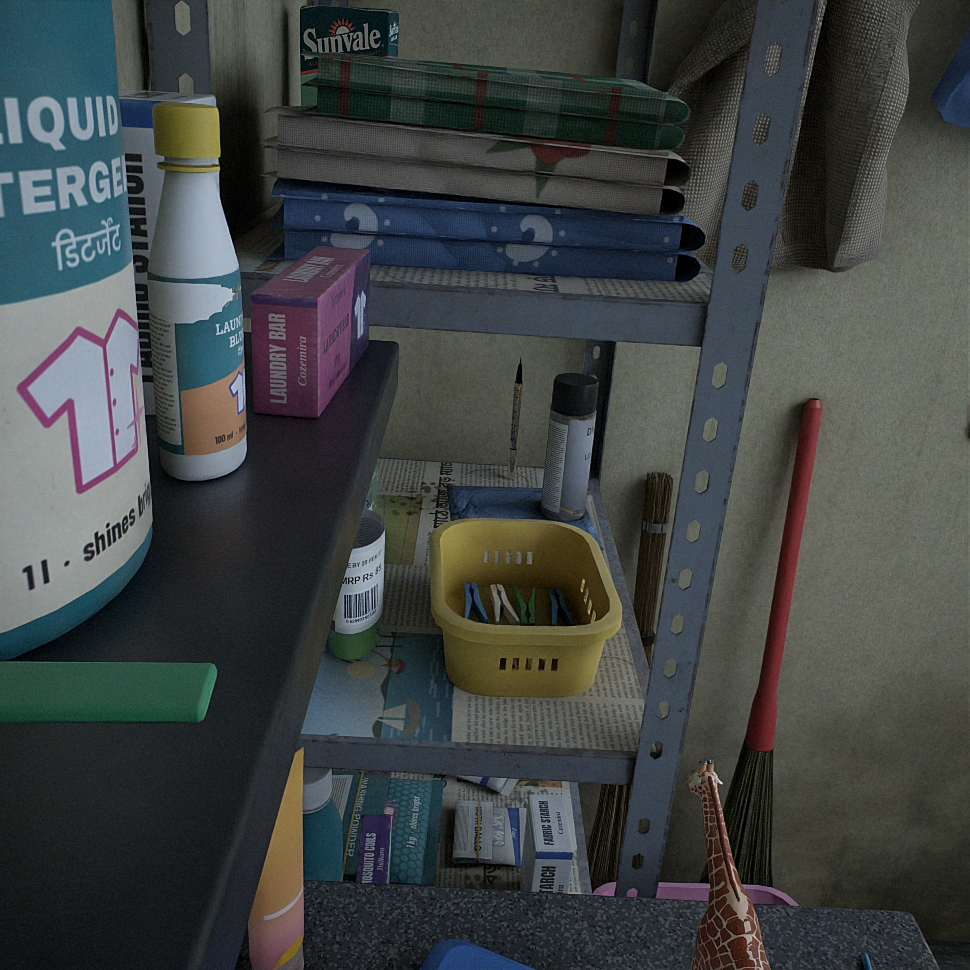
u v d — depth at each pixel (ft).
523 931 2.218
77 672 0.612
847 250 3.714
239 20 2.525
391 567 3.307
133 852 0.626
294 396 1.392
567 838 3.305
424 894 2.299
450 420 4.265
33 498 0.768
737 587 4.588
